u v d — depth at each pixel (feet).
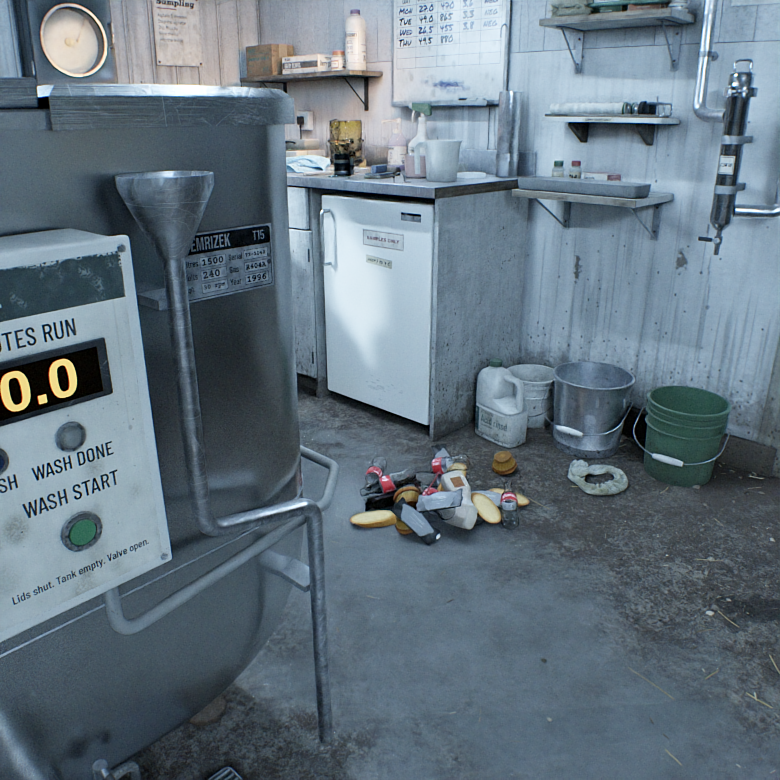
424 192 7.212
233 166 2.857
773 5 6.239
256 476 3.383
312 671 4.819
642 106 6.908
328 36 10.129
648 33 7.086
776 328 7.026
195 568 3.222
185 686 3.363
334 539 6.358
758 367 7.254
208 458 3.124
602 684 4.681
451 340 8.027
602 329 8.402
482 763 4.102
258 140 2.943
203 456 2.814
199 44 10.375
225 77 10.875
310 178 8.335
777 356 7.064
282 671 4.817
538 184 7.423
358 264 8.392
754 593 5.563
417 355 8.126
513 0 8.010
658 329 7.913
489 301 8.410
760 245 6.919
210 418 3.078
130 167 2.518
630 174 7.648
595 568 5.923
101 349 2.133
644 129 7.129
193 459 2.788
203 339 2.949
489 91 8.511
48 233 2.245
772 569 5.860
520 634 5.164
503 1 8.047
